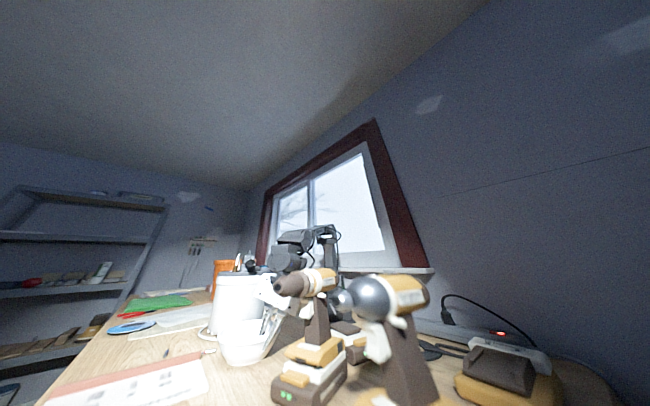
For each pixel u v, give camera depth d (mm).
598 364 342
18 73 1009
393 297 209
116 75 1033
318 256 1143
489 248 510
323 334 328
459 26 845
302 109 1296
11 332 1185
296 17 808
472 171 606
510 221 497
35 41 869
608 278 363
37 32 836
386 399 187
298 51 939
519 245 469
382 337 199
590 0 525
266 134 1539
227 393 285
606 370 334
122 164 1935
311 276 345
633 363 319
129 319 697
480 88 677
